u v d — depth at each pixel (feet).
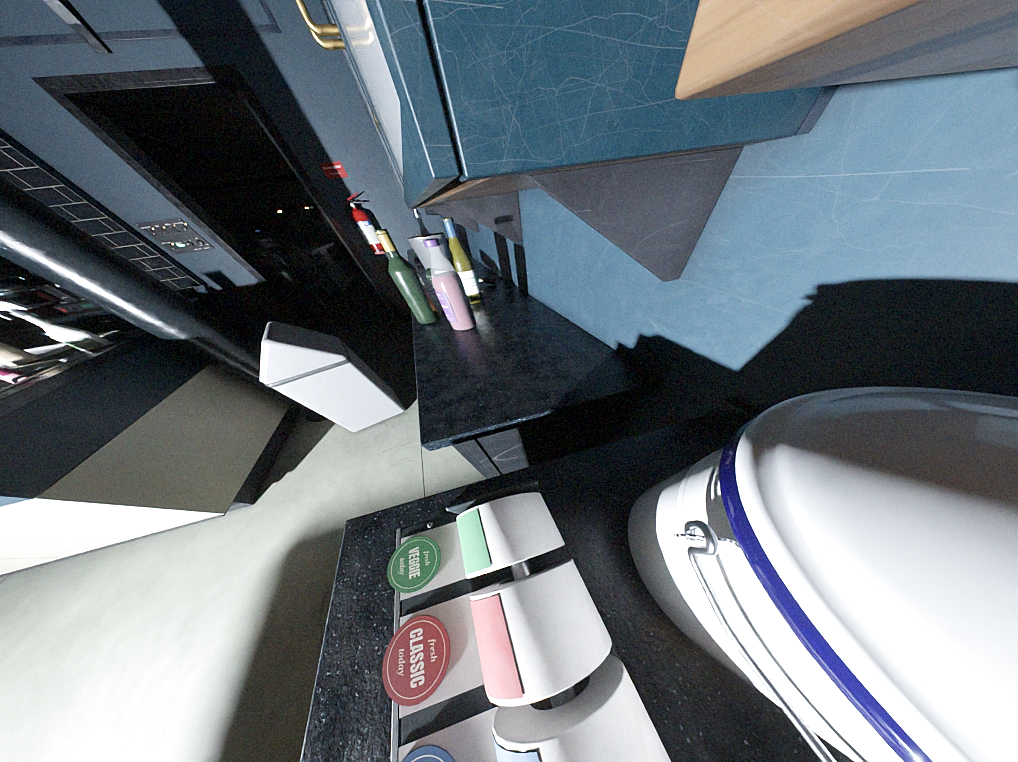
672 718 0.511
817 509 0.239
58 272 2.494
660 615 0.632
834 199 0.574
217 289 7.198
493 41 0.349
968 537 0.193
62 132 4.574
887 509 0.221
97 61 4.145
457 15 0.325
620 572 0.712
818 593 0.204
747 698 0.519
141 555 3.448
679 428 1.090
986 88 0.392
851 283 0.602
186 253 6.391
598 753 0.337
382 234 1.774
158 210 5.666
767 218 0.694
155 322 3.084
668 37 0.390
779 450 0.302
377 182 6.290
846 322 0.636
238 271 6.998
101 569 3.358
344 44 1.271
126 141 5.018
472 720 0.454
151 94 4.648
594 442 2.212
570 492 0.917
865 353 0.628
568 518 0.845
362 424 4.851
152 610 2.905
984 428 0.260
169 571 3.233
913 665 0.168
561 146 0.463
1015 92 0.376
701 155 0.662
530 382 1.485
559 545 0.589
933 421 0.279
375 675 0.607
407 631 0.559
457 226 5.284
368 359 7.453
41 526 2.512
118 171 5.088
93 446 2.578
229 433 3.916
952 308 0.495
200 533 3.607
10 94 4.169
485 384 1.523
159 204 5.597
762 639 0.289
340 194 6.283
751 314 0.829
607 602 0.664
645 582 0.639
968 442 0.248
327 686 0.602
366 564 0.805
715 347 0.997
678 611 0.502
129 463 2.767
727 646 0.375
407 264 1.972
